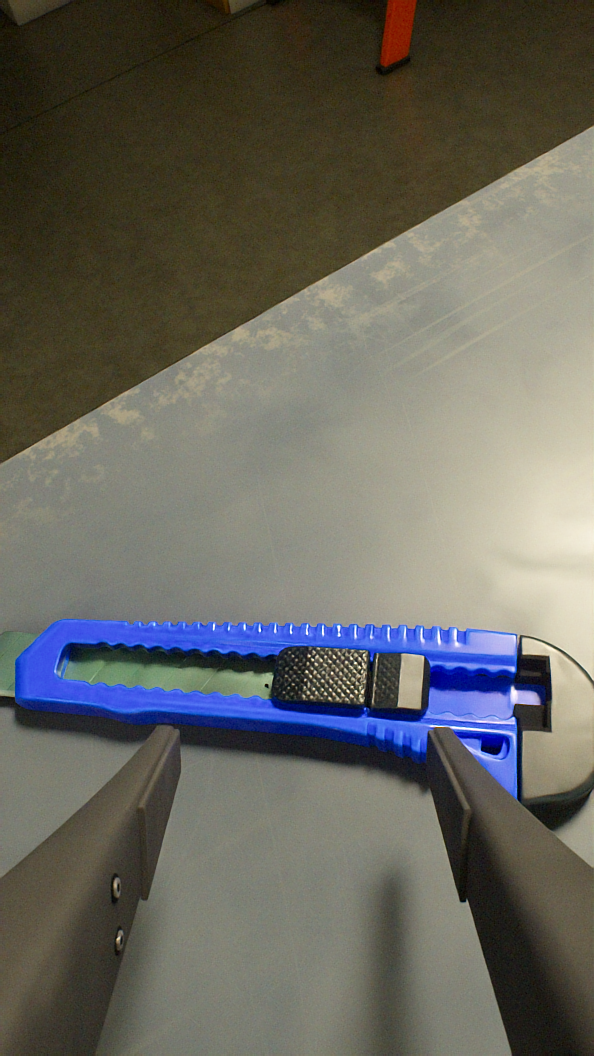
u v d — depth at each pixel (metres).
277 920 0.170
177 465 0.240
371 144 1.527
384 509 0.220
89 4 2.046
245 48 1.795
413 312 0.257
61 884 0.093
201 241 1.456
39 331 1.400
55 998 0.078
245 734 0.193
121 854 0.106
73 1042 0.083
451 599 0.203
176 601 0.216
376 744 0.184
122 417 0.254
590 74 1.534
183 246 1.457
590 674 0.187
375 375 0.246
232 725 0.191
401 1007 0.158
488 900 0.103
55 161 1.678
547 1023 0.078
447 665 0.184
